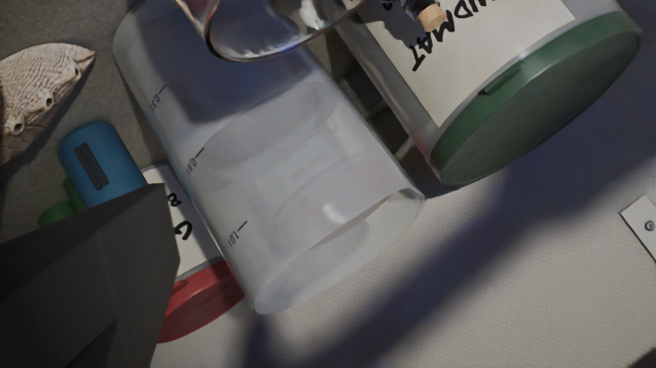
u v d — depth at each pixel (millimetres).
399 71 664
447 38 638
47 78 567
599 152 810
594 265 795
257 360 848
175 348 868
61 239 98
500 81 612
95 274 99
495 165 743
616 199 800
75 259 95
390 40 663
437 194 836
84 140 655
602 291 790
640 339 776
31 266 90
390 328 826
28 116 567
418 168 844
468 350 807
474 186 830
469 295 815
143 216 112
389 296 831
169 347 870
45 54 564
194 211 766
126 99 672
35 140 644
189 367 862
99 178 645
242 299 861
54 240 98
